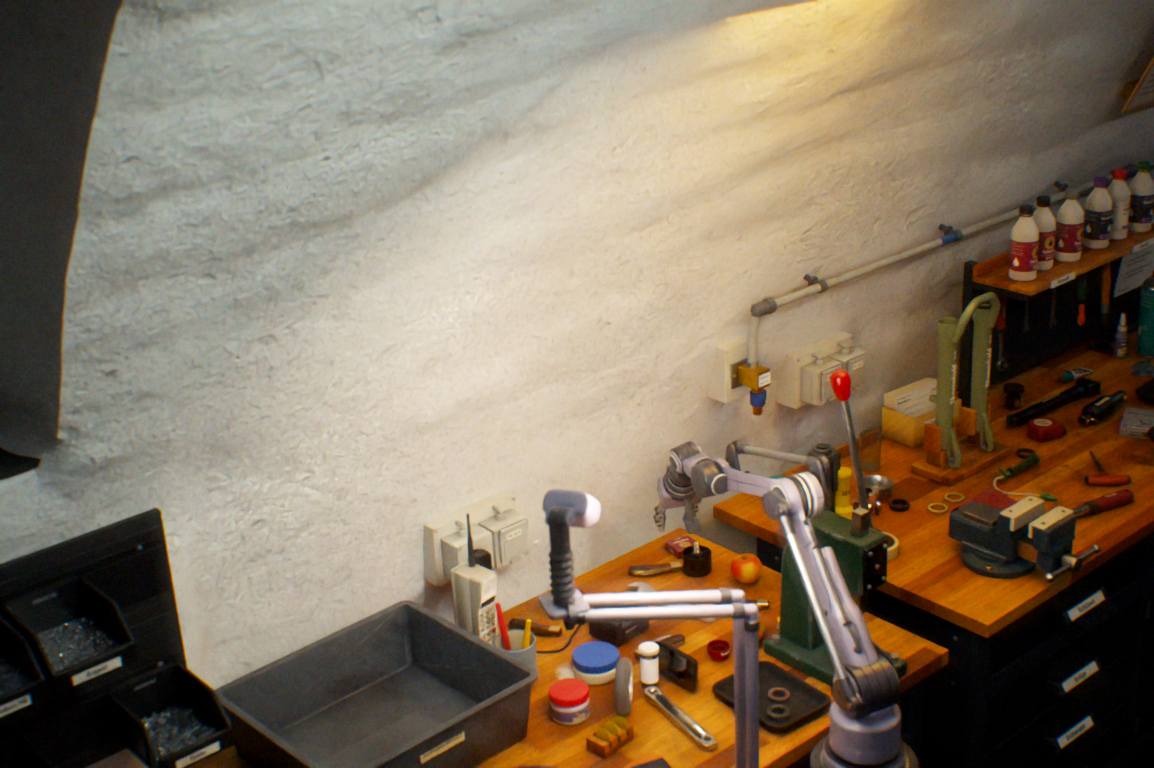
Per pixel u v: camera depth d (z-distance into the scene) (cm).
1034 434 369.4
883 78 313.2
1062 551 305.0
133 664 253.4
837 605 244.2
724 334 331.5
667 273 307.0
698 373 332.1
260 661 279.9
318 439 265.2
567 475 318.1
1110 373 405.4
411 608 287.2
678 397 331.7
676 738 267.0
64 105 193.7
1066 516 305.5
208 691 249.5
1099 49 370.7
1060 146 391.8
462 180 249.0
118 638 235.2
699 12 254.3
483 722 259.2
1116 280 419.7
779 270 332.6
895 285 371.4
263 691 269.7
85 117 191.3
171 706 257.9
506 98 240.2
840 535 271.4
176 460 247.2
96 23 182.2
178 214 212.2
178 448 245.5
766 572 318.0
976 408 358.5
